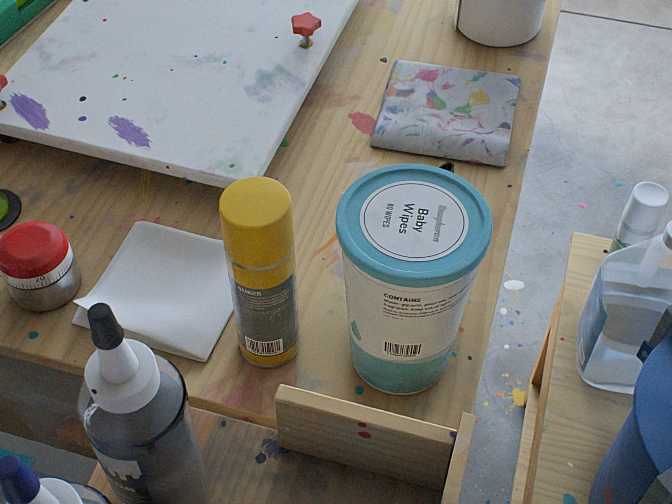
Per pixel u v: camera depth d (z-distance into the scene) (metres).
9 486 0.315
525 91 0.936
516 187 0.841
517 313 1.883
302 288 0.759
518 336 1.844
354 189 0.597
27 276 0.701
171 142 0.820
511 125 0.894
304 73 0.885
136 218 0.814
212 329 0.721
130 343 0.404
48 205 0.826
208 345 0.713
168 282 0.760
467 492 1.613
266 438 0.531
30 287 0.712
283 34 0.929
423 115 0.892
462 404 0.683
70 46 0.919
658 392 0.876
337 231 0.574
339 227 0.574
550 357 1.370
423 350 0.628
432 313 0.587
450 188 0.600
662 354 0.907
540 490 1.088
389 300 0.575
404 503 0.504
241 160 0.802
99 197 0.832
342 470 0.517
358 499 0.505
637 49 2.506
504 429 1.699
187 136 0.825
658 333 0.944
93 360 0.398
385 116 0.898
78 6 0.967
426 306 0.577
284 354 0.696
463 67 0.964
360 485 0.511
